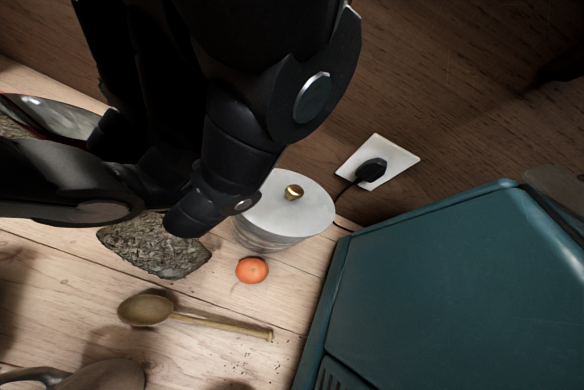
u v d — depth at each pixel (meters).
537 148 0.165
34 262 0.171
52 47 0.248
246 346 0.196
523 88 0.135
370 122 0.195
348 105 0.187
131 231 0.130
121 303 0.167
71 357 0.148
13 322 0.147
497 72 0.133
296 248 0.297
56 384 0.121
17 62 0.299
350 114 0.194
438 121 0.173
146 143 0.051
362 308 0.163
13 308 0.151
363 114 0.190
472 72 0.137
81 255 0.187
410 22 0.126
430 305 0.115
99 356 0.154
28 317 0.151
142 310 0.179
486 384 0.076
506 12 0.110
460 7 0.114
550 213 0.100
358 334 0.148
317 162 0.272
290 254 0.285
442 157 0.202
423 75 0.148
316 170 0.289
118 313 0.162
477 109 0.155
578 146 0.154
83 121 0.139
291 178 0.207
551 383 0.064
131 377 0.142
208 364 0.176
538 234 0.093
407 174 0.238
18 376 0.109
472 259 0.112
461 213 0.140
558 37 0.112
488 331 0.085
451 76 0.143
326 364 0.157
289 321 0.227
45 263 0.174
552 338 0.069
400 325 0.123
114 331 0.165
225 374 0.177
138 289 0.189
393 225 0.206
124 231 0.129
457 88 0.148
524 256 0.092
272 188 0.185
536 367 0.068
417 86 0.155
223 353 0.185
